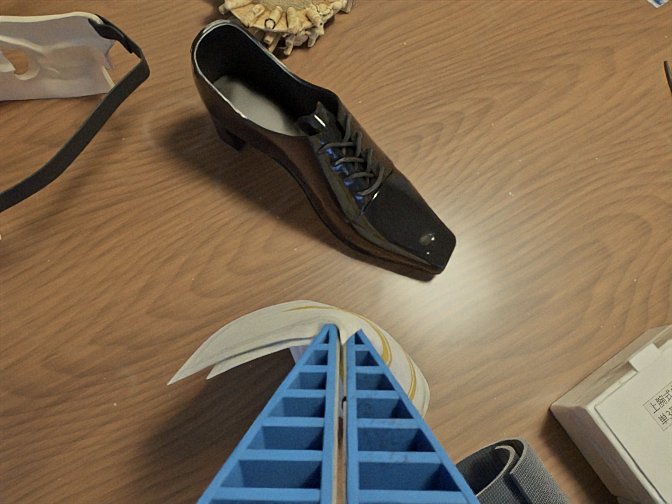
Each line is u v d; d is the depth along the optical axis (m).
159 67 0.465
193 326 0.387
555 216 0.437
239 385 0.374
